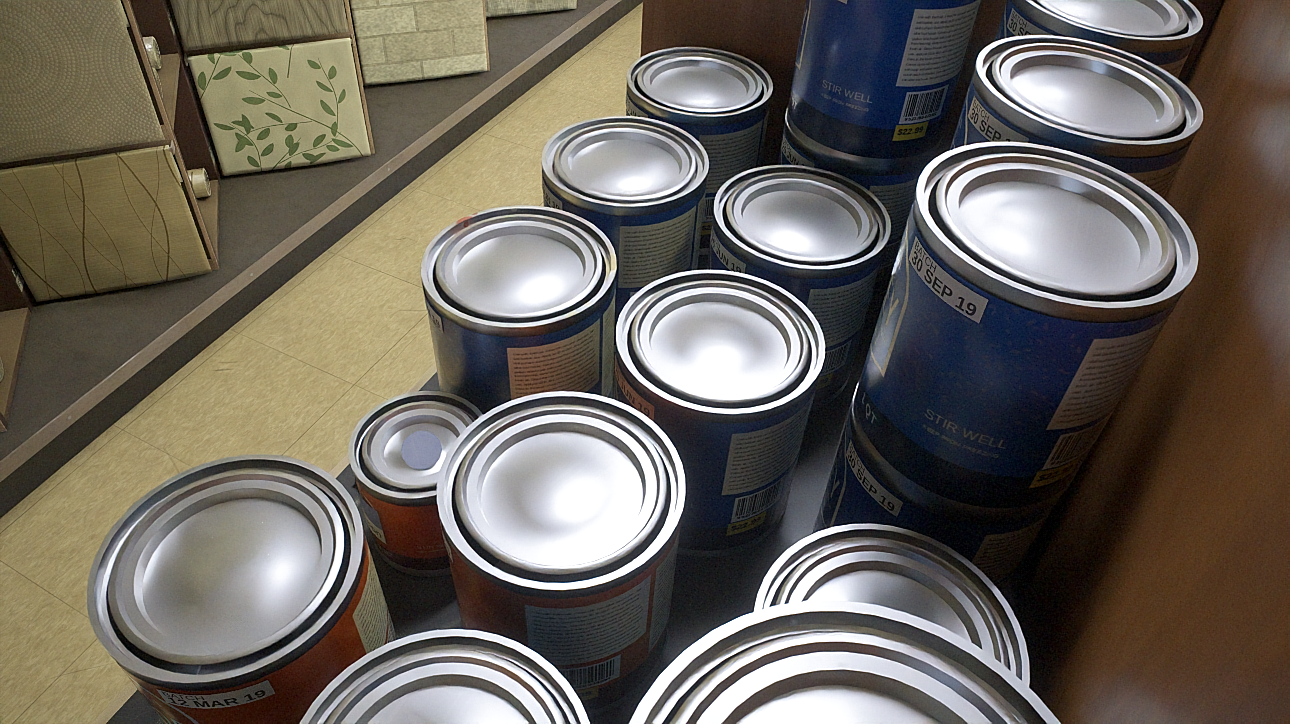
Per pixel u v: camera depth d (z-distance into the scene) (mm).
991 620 362
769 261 522
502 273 513
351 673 333
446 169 2325
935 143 609
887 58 546
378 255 2063
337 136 2054
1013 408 351
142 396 1714
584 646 398
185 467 1609
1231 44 482
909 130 582
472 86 2399
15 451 1464
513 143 2428
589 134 615
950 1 523
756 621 219
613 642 405
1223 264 347
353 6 2202
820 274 522
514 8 2684
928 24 530
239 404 1722
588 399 438
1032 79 450
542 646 396
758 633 222
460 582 399
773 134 767
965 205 366
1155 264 335
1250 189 346
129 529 376
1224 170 399
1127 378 351
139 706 441
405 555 490
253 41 1847
